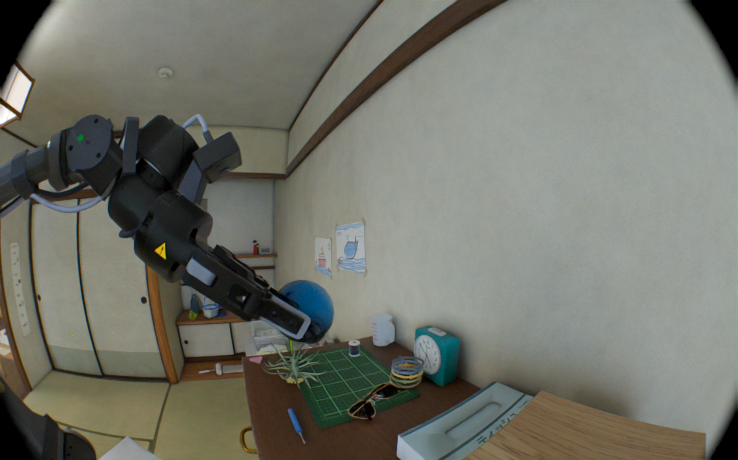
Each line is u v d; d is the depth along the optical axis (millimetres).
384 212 782
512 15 312
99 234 1331
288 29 879
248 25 785
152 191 160
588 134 260
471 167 483
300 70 1264
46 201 80
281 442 300
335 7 766
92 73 534
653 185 177
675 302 144
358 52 915
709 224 93
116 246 1444
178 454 866
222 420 1356
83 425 547
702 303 99
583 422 152
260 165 2093
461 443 251
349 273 1022
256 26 807
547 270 347
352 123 971
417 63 595
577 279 297
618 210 234
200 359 2139
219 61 1003
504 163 412
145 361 1555
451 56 484
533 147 354
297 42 993
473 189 483
